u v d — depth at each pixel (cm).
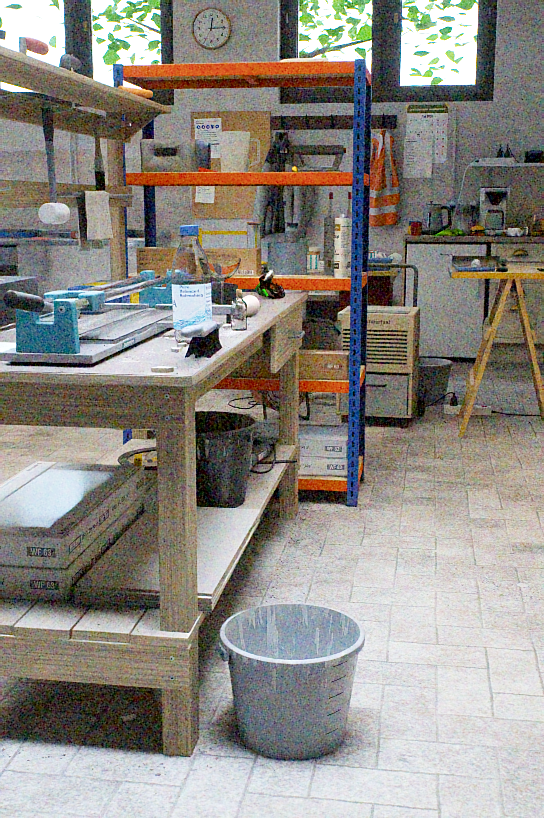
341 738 211.4
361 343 406.3
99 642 202.6
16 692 234.5
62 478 262.0
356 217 358.0
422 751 209.5
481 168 749.9
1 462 442.5
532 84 733.3
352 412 371.6
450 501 385.6
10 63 227.7
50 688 236.4
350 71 349.1
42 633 204.1
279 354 298.2
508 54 731.9
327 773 201.3
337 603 287.0
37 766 203.7
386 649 257.4
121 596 214.7
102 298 212.5
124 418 192.6
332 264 383.1
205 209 785.6
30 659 205.7
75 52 794.7
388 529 352.3
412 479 416.3
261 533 347.8
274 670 199.3
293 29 764.3
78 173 797.3
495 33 744.5
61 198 292.2
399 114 751.5
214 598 214.4
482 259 510.5
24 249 757.9
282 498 363.3
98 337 212.1
